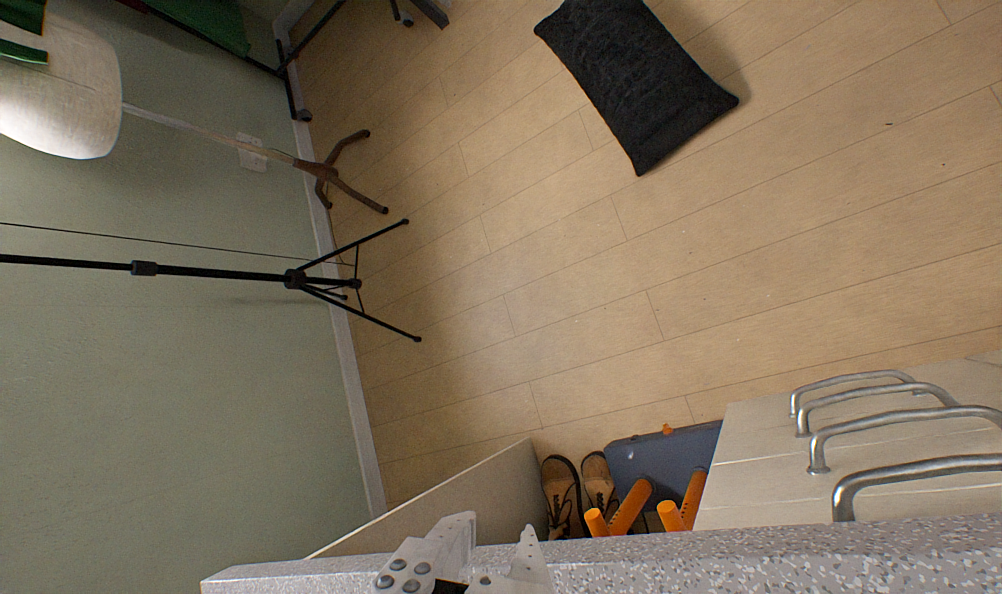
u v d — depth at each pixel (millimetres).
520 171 1375
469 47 1508
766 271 1004
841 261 932
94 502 1011
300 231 1771
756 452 536
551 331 1294
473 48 1498
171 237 1350
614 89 1103
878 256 900
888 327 887
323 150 1934
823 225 951
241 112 1738
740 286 1032
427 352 1553
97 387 1085
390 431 1637
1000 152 816
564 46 1221
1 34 881
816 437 424
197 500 1169
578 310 1251
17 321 1013
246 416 1344
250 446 1323
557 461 1220
